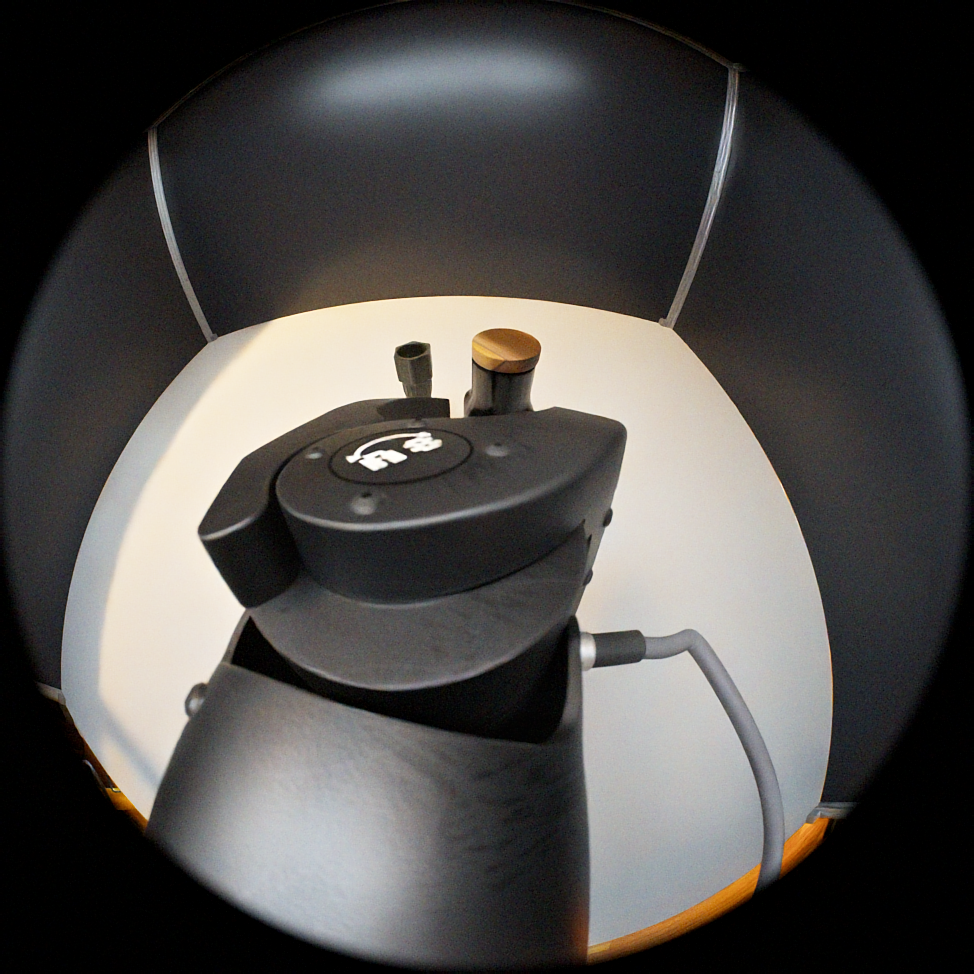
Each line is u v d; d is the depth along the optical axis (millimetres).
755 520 267
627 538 254
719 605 211
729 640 189
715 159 182
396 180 330
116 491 240
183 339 436
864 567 126
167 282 299
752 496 288
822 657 146
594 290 542
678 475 301
